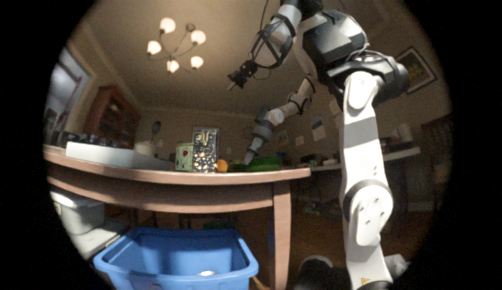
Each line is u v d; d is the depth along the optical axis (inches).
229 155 123.58
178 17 35.91
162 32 25.02
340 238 27.41
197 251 18.31
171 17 34.82
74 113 25.63
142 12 26.82
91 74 32.08
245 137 134.56
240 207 12.78
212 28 45.54
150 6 25.90
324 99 78.86
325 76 15.51
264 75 82.18
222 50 59.78
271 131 20.47
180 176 9.55
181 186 11.40
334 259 18.76
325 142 77.54
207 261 17.86
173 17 35.14
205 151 14.52
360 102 9.44
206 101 110.87
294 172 13.62
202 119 125.38
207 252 18.89
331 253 21.66
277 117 20.27
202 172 13.64
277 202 13.96
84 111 32.85
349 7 27.53
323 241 29.07
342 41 10.80
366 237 5.81
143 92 82.60
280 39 11.74
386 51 31.35
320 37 12.45
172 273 13.76
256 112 138.53
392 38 25.58
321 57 12.96
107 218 12.96
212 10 36.36
